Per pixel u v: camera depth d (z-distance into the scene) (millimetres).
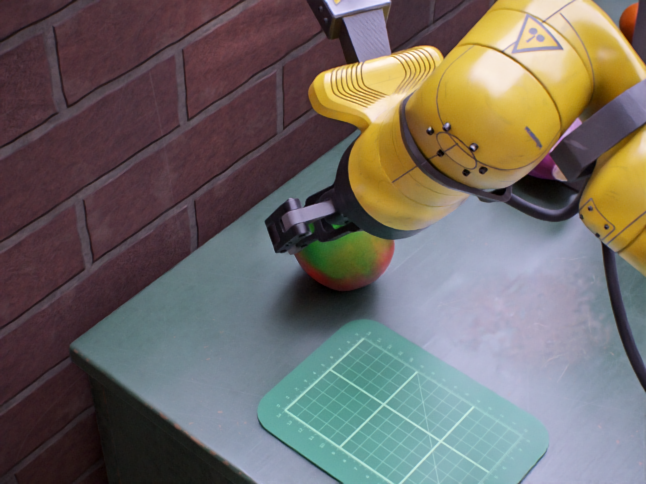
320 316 908
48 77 789
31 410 949
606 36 571
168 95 897
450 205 706
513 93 554
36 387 940
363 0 748
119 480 1013
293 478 801
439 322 903
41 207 844
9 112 777
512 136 556
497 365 872
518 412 837
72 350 887
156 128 904
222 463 814
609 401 847
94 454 1052
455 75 564
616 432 827
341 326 900
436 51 757
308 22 996
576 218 987
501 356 878
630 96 562
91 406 1013
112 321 905
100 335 895
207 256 956
